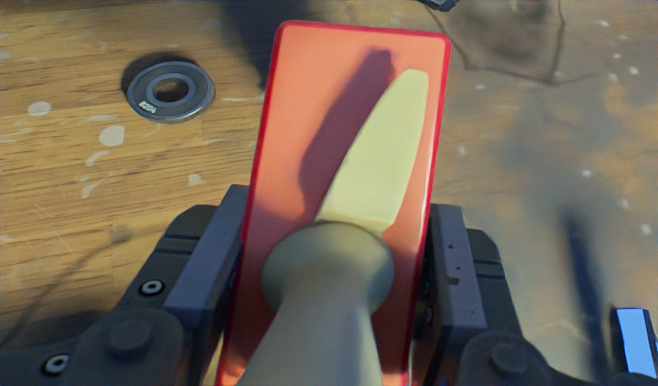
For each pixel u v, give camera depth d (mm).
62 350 73
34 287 296
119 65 369
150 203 330
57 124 341
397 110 94
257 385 54
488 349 80
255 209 96
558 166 405
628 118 441
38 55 360
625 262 379
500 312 94
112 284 305
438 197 372
